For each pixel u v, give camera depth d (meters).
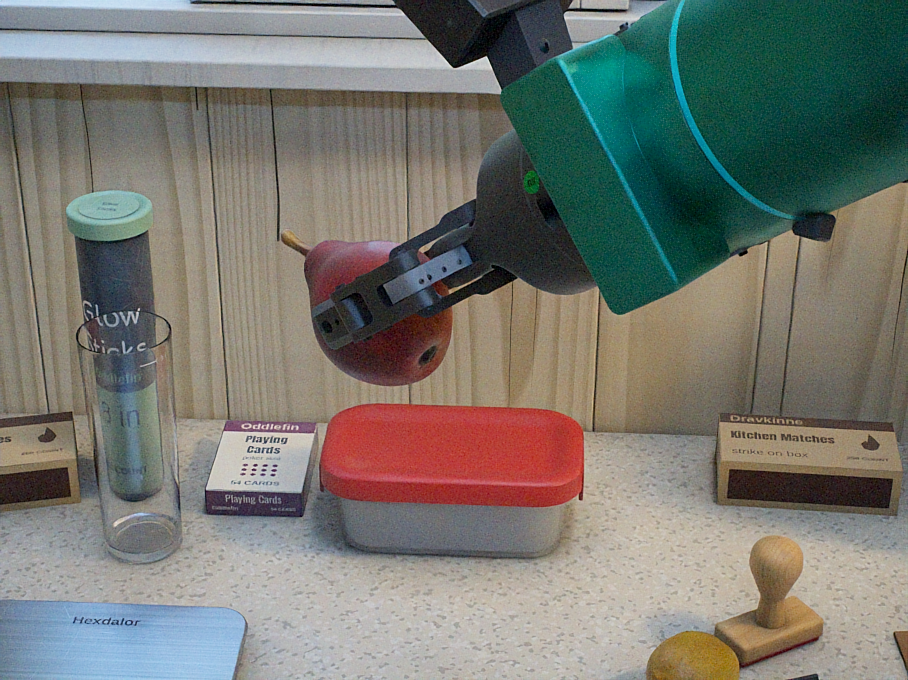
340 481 1.121
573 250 0.699
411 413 1.189
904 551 1.164
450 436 1.169
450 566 1.148
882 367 1.261
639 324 1.256
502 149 0.720
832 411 1.281
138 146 1.214
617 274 0.645
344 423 1.176
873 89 0.568
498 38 0.708
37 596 1.119
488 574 1.140
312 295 0.835
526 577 1.137
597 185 0.635
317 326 0.811
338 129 1.199
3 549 1.164
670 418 1.292
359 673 1.052
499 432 1.173
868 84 0.567
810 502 1.202
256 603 1.112
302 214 1.231
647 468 1.253
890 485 1.189
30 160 1.224
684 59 0.617
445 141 1.198
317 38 1.190
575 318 1.257
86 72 1.158
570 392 1.287
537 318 1.259
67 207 1.127
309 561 1.152
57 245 1.254
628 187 0.628
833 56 0.570
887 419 1.281
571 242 0.696
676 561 1.153
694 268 0.636
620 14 1.179
